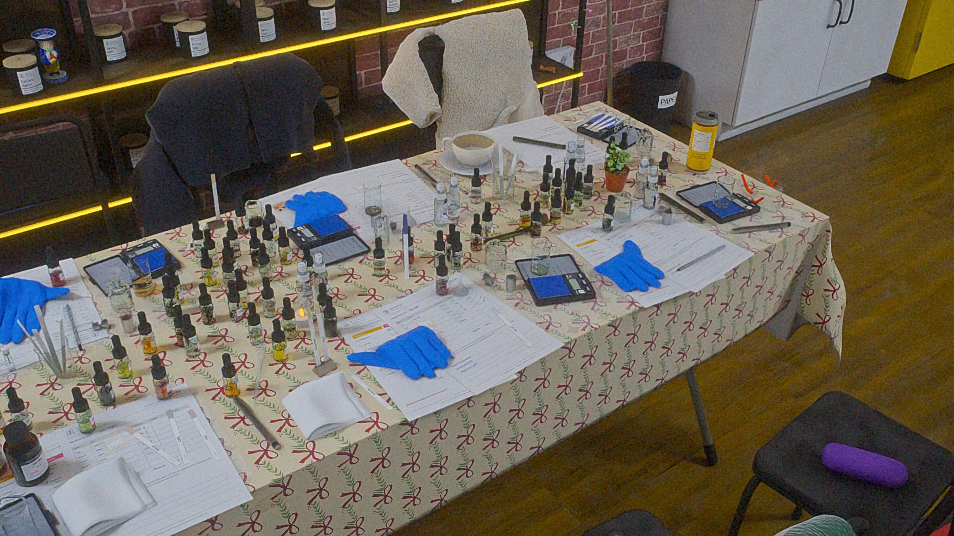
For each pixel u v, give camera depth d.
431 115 2.639
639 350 1.749
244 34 2.559
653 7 3.902
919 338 2.804
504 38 2.754
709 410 2.509
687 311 1.790
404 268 1.764
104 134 2.679
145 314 1.490
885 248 3.248
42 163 2.152
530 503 2.214
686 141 3.963
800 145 3.955
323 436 1.373
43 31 2.350
